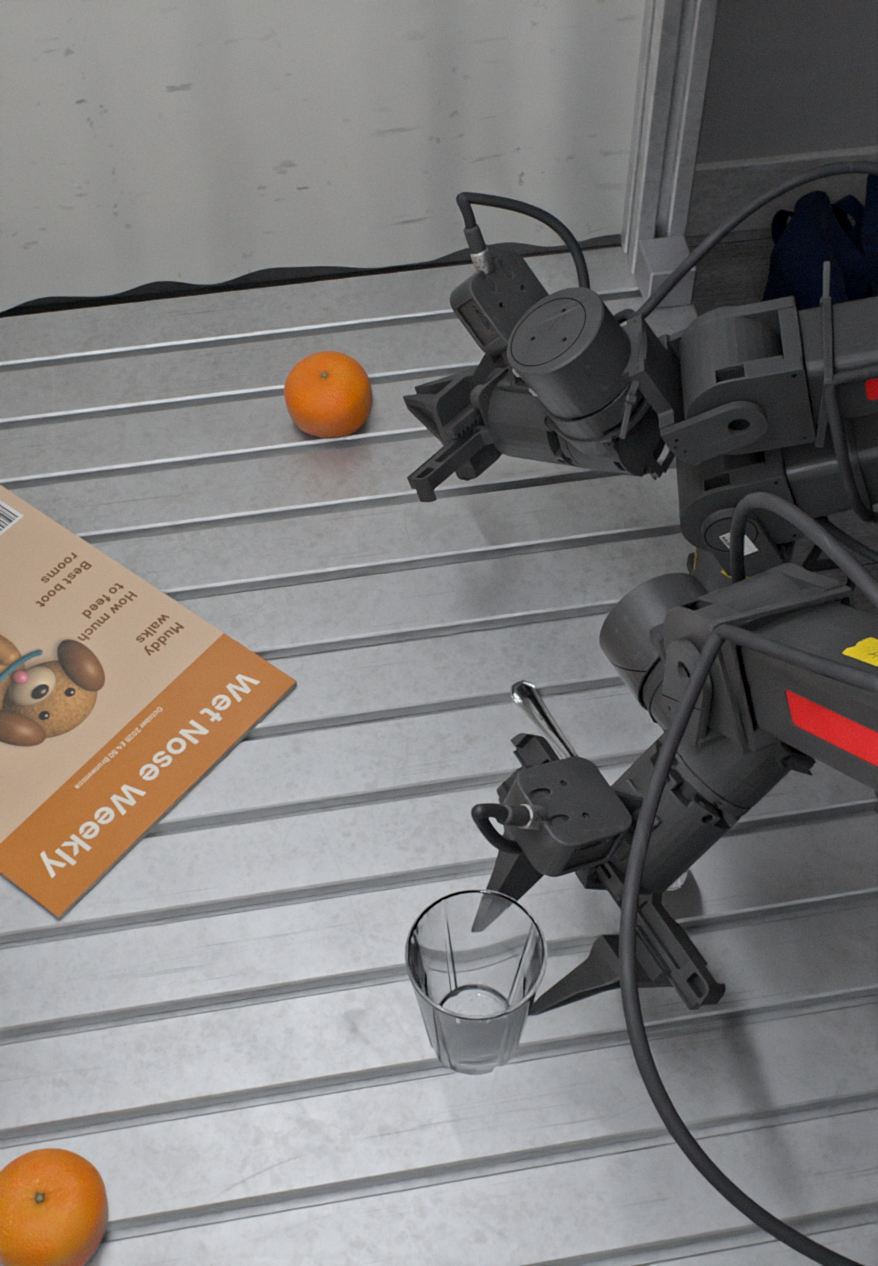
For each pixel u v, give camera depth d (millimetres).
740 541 760
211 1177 880
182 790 1013
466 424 1033
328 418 1160
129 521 1146
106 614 1092
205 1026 929
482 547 1134
